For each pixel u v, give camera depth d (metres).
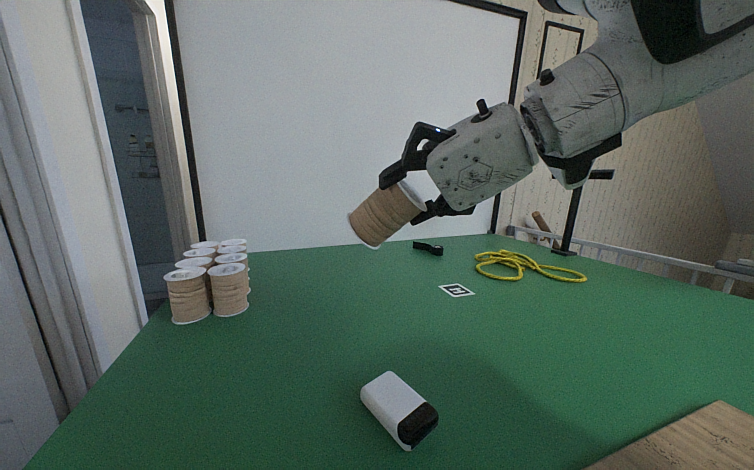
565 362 0.408
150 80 1.599
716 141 1.800
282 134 0.926
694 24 0.162
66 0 0.860
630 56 0.199
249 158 0.911
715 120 1.709
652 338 0.470
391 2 0.936
